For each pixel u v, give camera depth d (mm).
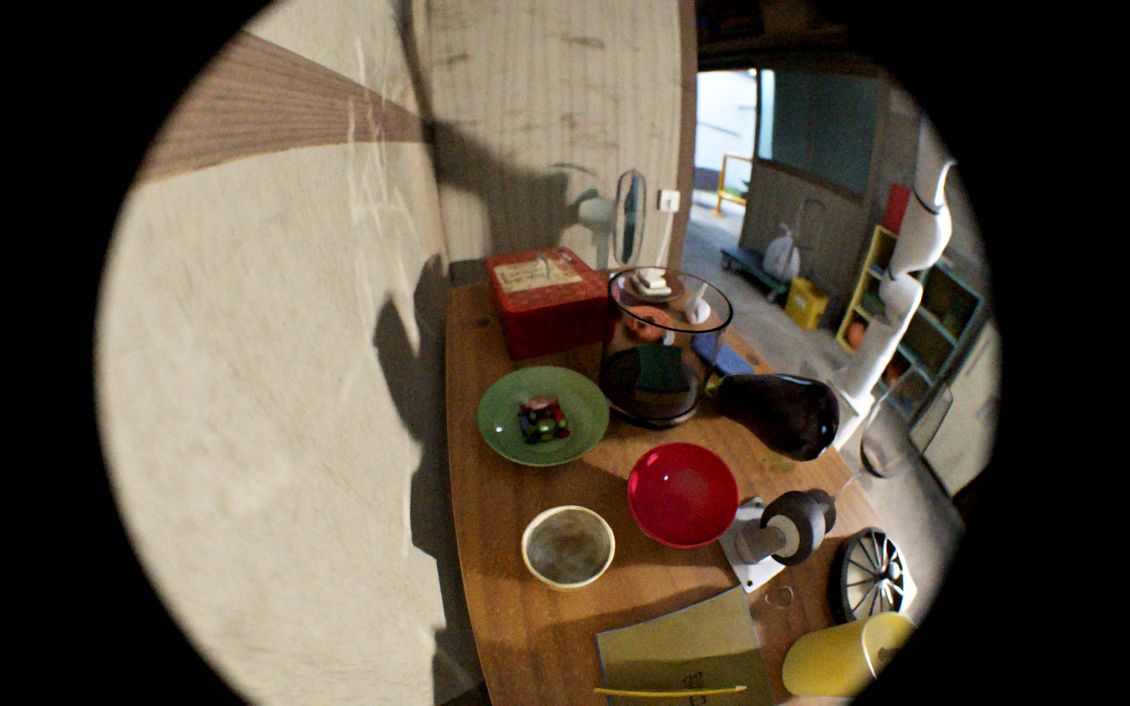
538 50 612
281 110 72
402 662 107
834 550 202
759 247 2238
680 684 137
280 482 85
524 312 431
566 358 489
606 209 821
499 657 180
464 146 797
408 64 321
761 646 150
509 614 216
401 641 121
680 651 165
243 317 77
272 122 69
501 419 379
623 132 861
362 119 185
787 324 1597
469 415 405
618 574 245
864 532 183
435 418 450
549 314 446
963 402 410
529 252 597
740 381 341
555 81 702
